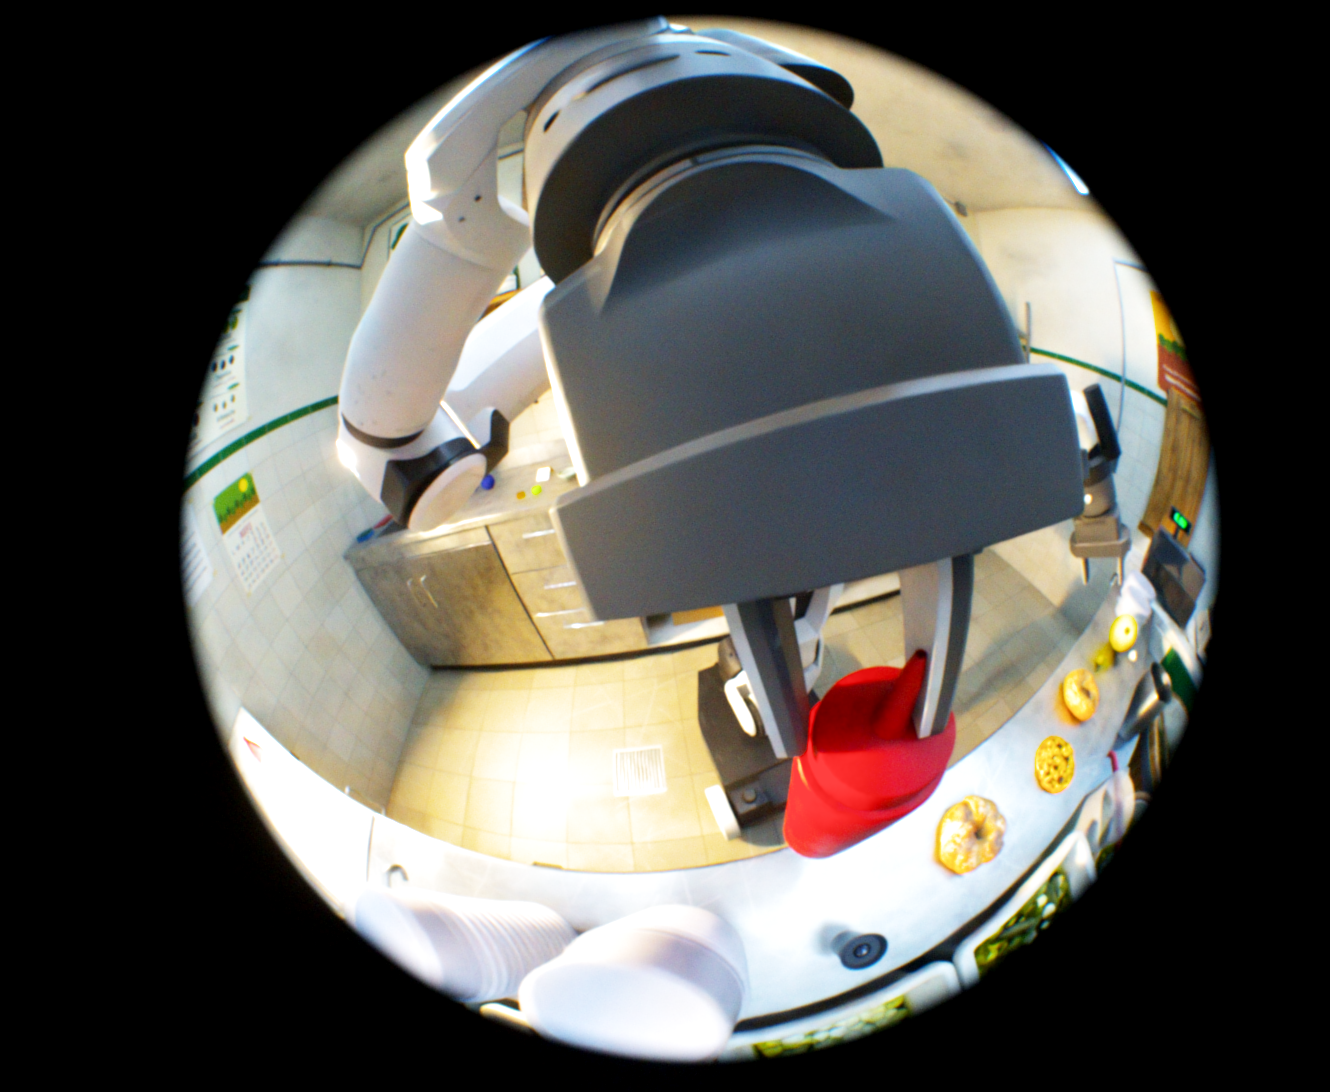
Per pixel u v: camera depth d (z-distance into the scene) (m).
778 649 0.060
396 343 0.074
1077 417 0.154
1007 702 0.879
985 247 0.925
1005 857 0.086
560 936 0.091
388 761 0.733
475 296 0.086
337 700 0.583
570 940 0.095
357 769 0.516
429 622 1.102
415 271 0.055
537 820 0.762
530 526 0.980
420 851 0.130
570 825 0.767
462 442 0.166
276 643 0.326
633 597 0.050
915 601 0.061
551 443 1.406
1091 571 0.897
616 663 1.453
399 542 0.870
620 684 1.346
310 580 0.594
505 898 0.123
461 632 1.162
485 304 0.099
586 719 1.183
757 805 0.696
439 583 1.014
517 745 1.040
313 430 0.590
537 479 1.156
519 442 1.376
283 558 0.441
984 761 0.201
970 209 0.767
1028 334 0.983
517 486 1.138
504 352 0.171
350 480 0.891
